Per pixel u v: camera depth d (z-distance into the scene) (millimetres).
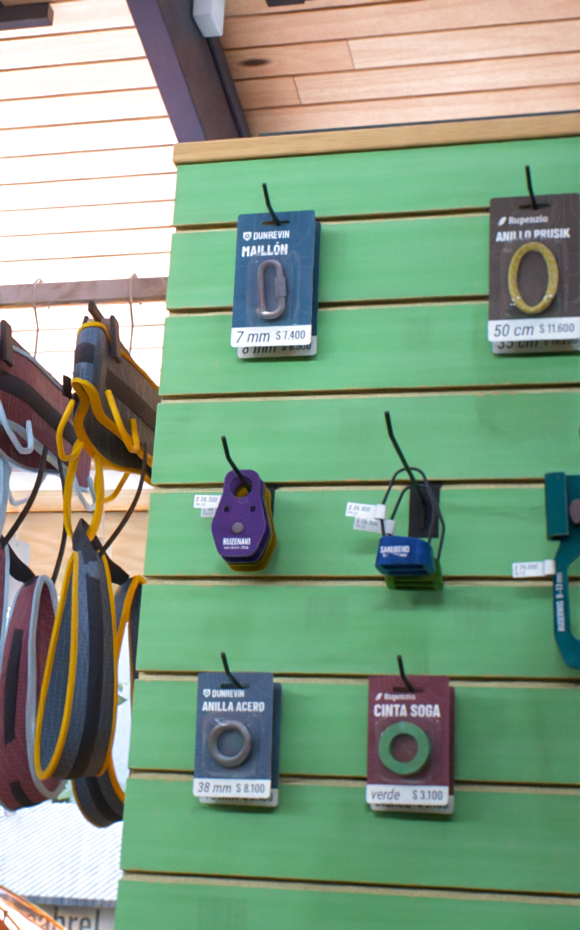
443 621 2099
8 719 2466
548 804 1999
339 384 2232
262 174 2359
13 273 4903
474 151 2279
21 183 4646
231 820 2099
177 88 3983
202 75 4068
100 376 2352
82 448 2508
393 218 2296
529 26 3992
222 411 2268
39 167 4587
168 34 3875
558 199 2174
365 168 2317
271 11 4090
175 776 2149
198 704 2107
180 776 2147
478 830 2012
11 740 2457
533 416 2145
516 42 4031
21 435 2463
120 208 4644
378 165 2313
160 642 2195
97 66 4304
